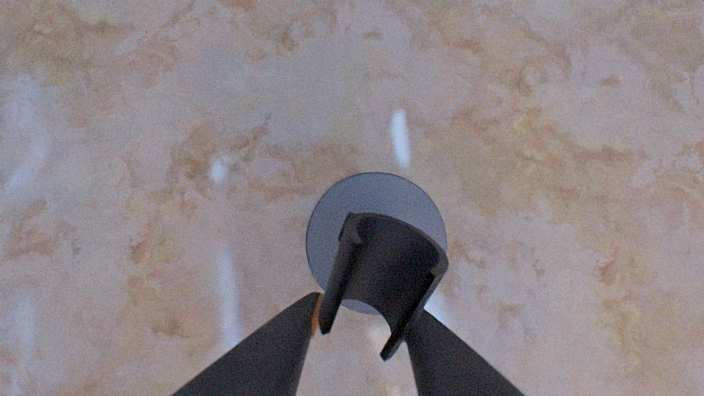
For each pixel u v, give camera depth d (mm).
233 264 269
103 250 273
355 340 257
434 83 289
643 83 284
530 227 267
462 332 256
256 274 267
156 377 256
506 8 299
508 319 256
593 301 257
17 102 297
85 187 282
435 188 274
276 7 305
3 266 273
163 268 270
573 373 249
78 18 309
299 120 287
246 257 269
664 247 262
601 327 253
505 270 262
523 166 275
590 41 292
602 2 297
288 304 262
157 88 295
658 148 275
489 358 252
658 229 264
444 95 287
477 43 294
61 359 260
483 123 282
